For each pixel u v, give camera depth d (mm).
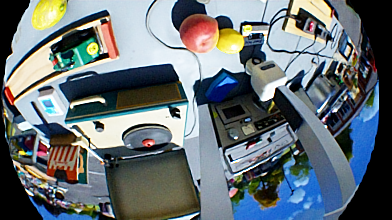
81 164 398
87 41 175
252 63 369
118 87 323
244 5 250
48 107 237
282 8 266
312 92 693
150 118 310
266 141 5514
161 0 206
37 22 77
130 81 323
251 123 426
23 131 771
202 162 57
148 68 313
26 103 199
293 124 66
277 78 297
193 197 437
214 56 346
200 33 211
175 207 405
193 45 231
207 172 52
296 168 24897
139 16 216
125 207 367
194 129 617
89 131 275
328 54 523
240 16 272
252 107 472
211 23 209
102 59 234
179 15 240
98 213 44973
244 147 431
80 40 176
